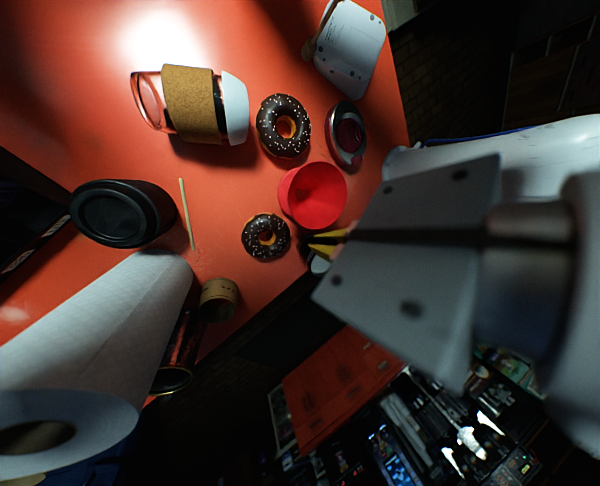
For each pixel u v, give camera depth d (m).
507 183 0.218
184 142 0.228
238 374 1.783
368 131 0.342
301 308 1.741
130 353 0.126
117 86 0.178
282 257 0.381
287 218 0.348
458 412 1.128
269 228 0.298
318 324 1.995
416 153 0.330
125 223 0.180
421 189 0.078
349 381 1.611
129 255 0.254
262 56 0.223
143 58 0.177
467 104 1.593
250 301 0.393
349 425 1.616
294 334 1.881
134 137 0.203
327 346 2.018
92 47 0.158
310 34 0.233
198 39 0.189
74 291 0.238
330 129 0.285
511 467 0.840
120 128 0.194
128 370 0.117
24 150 0.165
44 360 0.090
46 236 0.191
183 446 1.960
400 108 0.351
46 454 0.096
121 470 0.830
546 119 1.538
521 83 1.514
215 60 0.205
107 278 0.175
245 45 0.210
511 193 0.217
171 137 0.220
